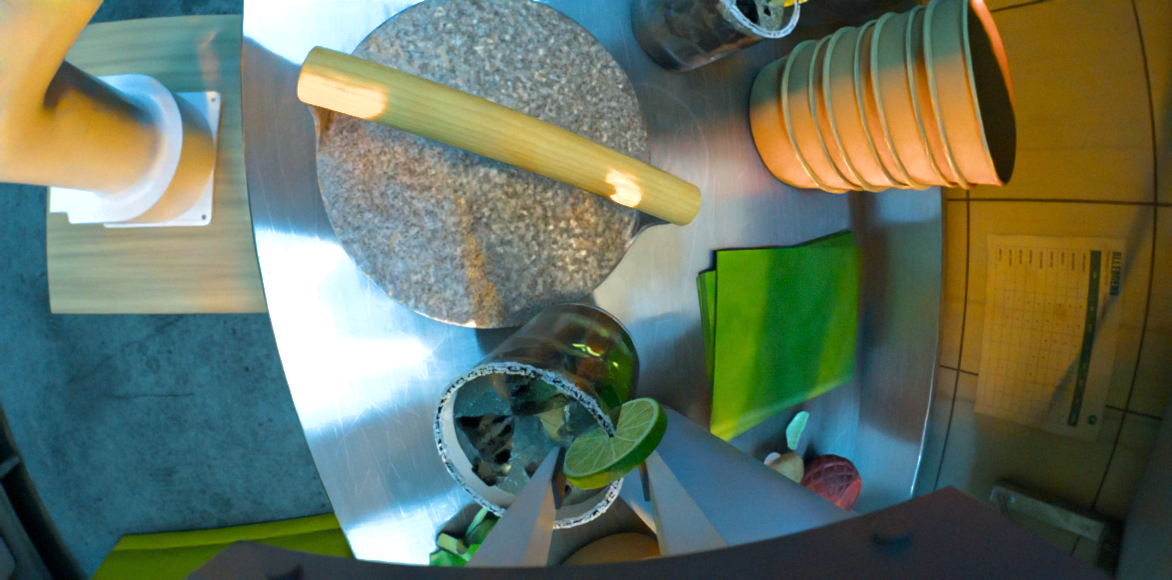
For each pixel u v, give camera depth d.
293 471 0.926
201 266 0.303
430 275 0.240
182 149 0.234
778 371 0.389
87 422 0.624
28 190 0.494
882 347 0.462
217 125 0.291
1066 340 0.279
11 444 0.469
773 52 0.362
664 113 0.312
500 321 0.263
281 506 0.911
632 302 0.318
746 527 0.185
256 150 0.192
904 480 0.442
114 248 0.254
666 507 0.106
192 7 0.665
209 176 0.293
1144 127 0.180
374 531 0.244
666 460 0.253
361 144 0.212
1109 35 0.184
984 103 0.256
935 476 0.427
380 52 0.209
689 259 0.338
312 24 0.195
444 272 0.243
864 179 0.298
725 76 0.337
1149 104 0.170
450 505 0.269
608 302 0.308
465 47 0.231
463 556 0.250
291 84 0.196
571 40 0.261
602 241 0.289
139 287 0.271
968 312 0.380
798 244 0.400
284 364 0.212
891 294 0.442
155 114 0.214
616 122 0.283
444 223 0.240
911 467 0.433
